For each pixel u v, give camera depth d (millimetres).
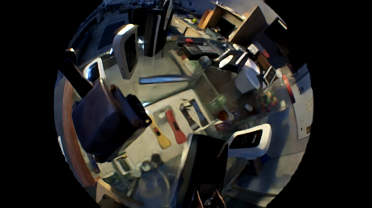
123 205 52
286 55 276
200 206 52
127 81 1091
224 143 128
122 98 95
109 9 2236
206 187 82
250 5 306
